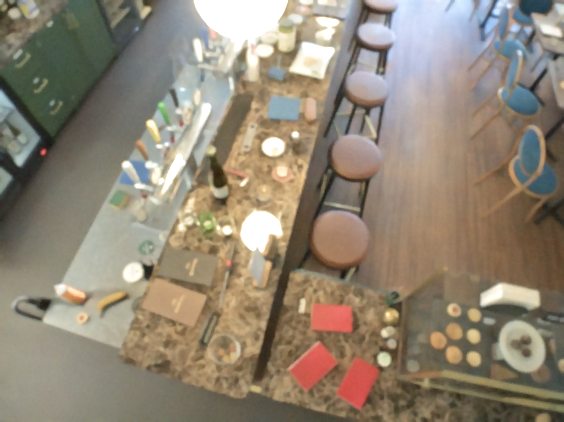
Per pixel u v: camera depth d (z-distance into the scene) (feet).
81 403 6.781
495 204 9.498
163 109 4.697
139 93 11.203
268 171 5.156
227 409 6.879
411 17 13.881
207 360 3.861
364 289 5.157
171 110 6.809
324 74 6.251
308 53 6.204
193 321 4.038
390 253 8.685
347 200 9.407
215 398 6.973
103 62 11.233
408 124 10.853
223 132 5.482
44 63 8.832
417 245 8.814
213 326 4.005
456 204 9.455
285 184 5.053
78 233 8.682
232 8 2.673
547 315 3.472
